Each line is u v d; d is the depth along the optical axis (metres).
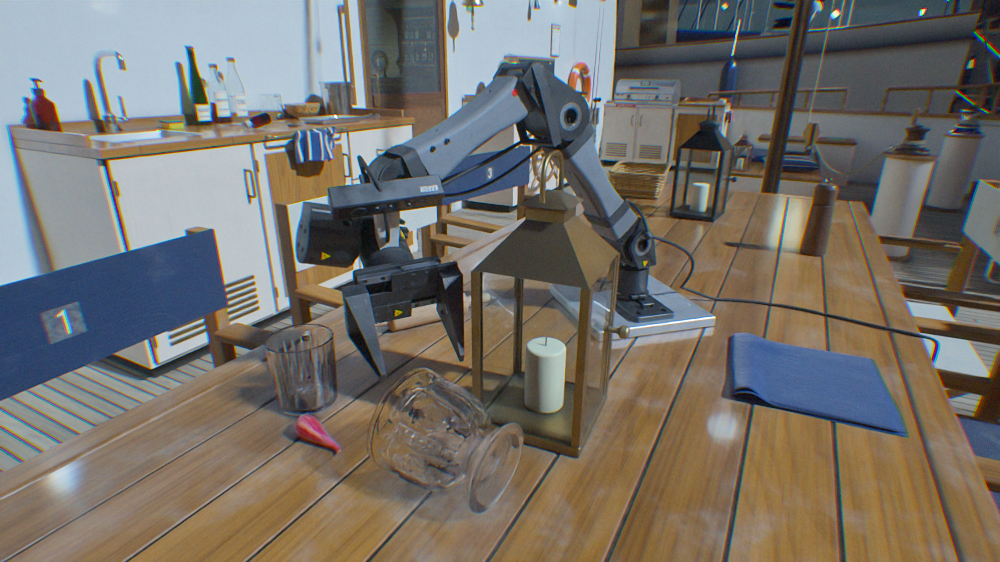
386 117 3.148
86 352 0.853
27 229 2.099
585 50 6.891
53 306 0.801
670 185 2.082
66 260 2.113
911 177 3.431
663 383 0.739
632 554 0.474
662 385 0.734
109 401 1.989
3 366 0.757
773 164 2.372
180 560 0.464
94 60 2.117
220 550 0.474
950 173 4.867
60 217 2.026
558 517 0.513
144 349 2.045
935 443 0.621
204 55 2.591
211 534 0.490
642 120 6.922
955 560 0.471
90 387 2.076
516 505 0.527
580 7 6.509
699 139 1.537
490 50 4.871
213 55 2.630
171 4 2.420
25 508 0.518
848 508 0.527
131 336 0.913
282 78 2.997
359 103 3.550
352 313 0.572
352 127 2.738
